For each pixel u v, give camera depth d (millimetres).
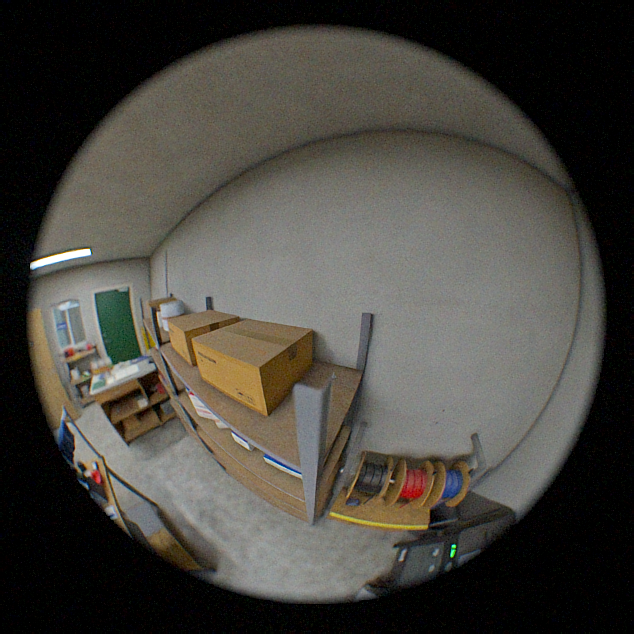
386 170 402
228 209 765
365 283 536
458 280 390
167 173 414
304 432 188
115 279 1477
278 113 276
